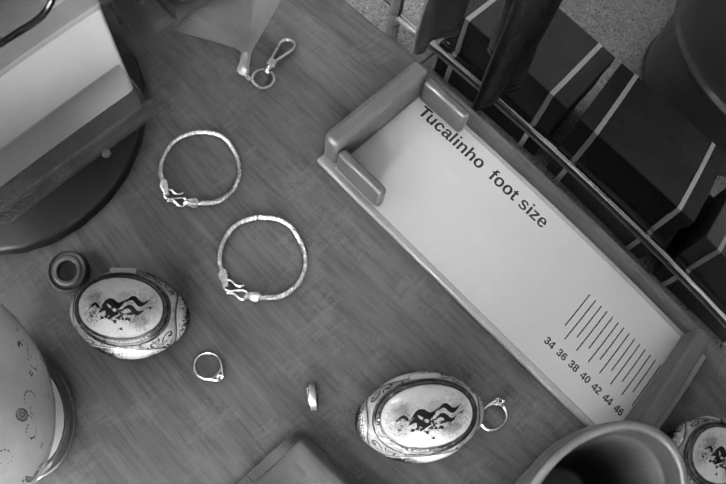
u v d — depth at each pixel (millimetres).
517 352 376
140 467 345
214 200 446
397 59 513
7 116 348
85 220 436
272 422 363
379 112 443
